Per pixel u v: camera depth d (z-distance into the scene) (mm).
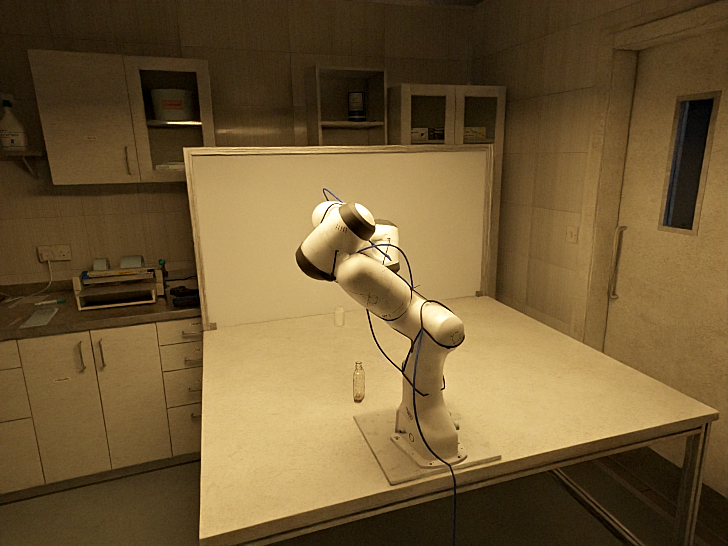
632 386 1618
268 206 2174
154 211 2777
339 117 2988
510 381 1660
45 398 2241
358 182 2283
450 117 2758
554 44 2480
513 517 2191
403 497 1172
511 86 2837
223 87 2749
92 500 2357
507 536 2086
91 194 2655
